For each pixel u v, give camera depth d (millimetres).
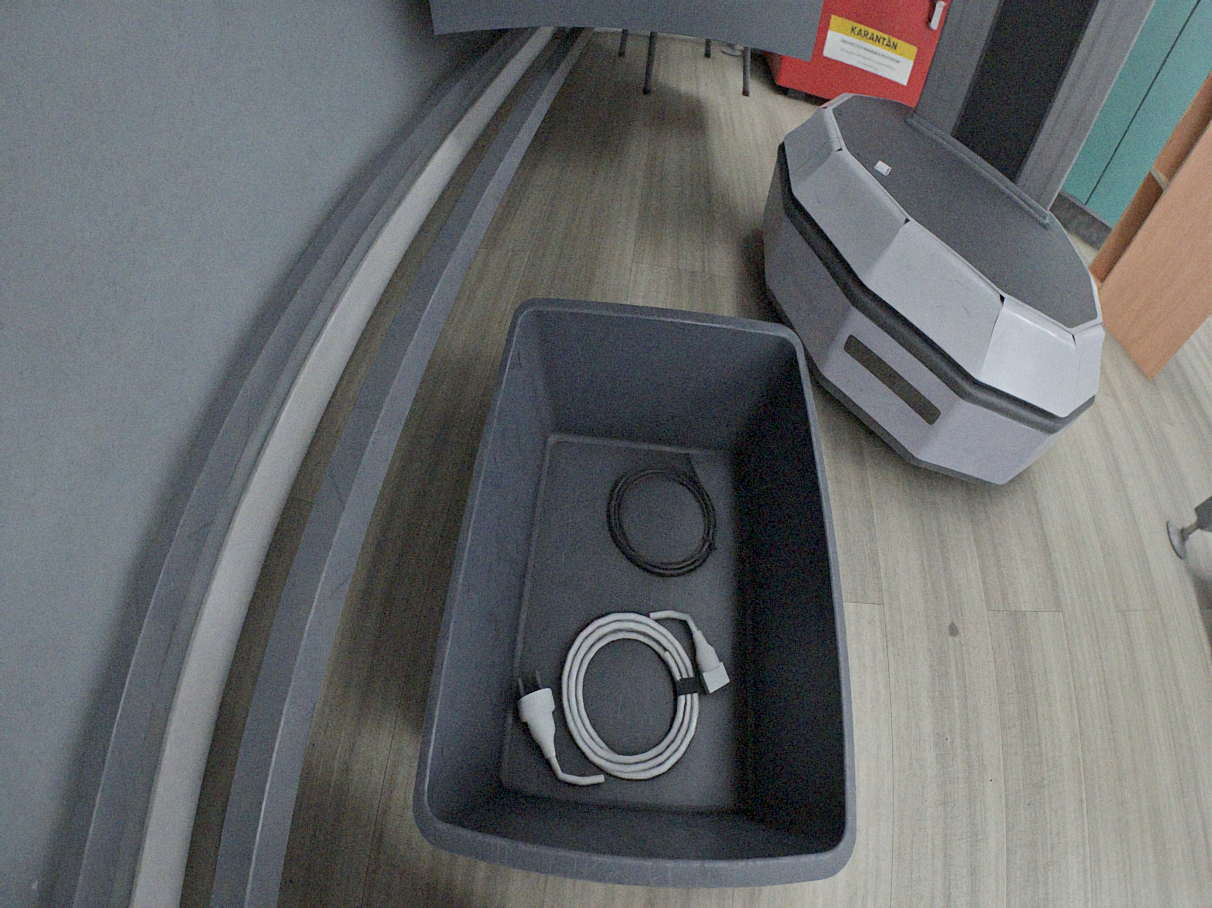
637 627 437
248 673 402
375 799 360
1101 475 544
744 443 529
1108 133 704
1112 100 638
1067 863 280
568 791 374
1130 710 349
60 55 131
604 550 489
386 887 320
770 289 630
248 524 437
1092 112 318
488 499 354
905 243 402
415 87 675
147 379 287
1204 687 330
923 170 467
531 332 442
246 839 172
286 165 429
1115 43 250
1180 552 449
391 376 330
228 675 397
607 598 464
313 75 430
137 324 267
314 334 546
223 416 312
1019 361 361
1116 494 524
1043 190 432
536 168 878
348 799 356
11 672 142
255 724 205
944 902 297
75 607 208
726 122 1024
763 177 889
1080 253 958
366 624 443
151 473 300
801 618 341
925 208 414
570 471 534
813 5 449
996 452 431
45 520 182
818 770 271
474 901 324
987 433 417
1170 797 273
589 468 536
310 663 239
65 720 184
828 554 312
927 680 415
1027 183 449
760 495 472
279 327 366
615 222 780
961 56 431
